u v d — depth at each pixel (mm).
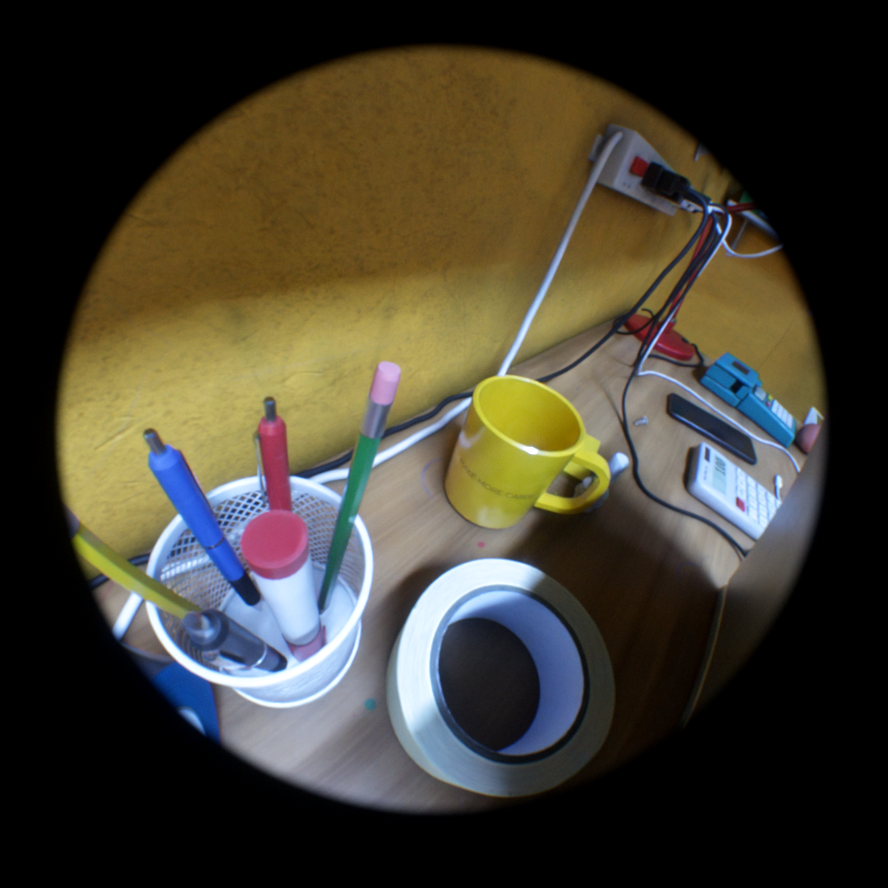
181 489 103
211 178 111
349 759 145
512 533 268
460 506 262
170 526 117
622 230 456
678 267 1043
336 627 189
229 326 156
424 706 134
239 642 79
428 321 270
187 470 105
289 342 188
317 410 240
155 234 109
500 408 275
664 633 232
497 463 215
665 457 396
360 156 148
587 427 400
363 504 256
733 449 442
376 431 99
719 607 245
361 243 181
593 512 305
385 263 203
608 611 237
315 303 185
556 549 267
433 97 150
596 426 406
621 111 264
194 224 118
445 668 189
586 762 126
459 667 191
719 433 459
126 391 135
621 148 268
